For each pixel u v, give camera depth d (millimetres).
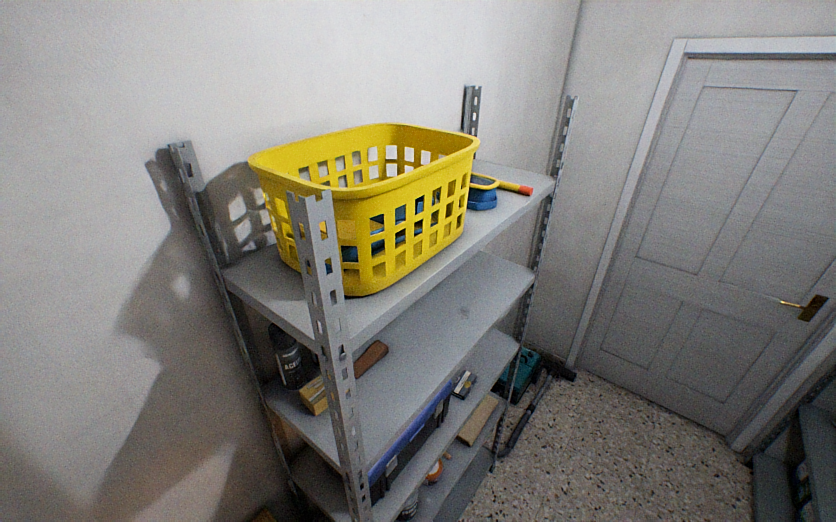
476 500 1935
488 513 1883
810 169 1562
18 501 596
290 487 1149
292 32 686
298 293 644
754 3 1420
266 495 1093
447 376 948
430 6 951
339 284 486
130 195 570
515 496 1953
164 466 782
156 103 557
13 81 444
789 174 1605
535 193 1044
